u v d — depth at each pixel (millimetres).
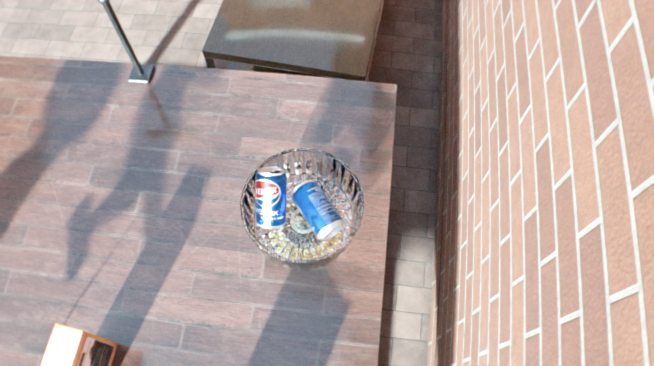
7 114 1335
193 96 1353
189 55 2355
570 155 781
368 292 1136
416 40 2392
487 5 1470
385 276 1921
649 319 513
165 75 1383
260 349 1084
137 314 1113
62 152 1284
